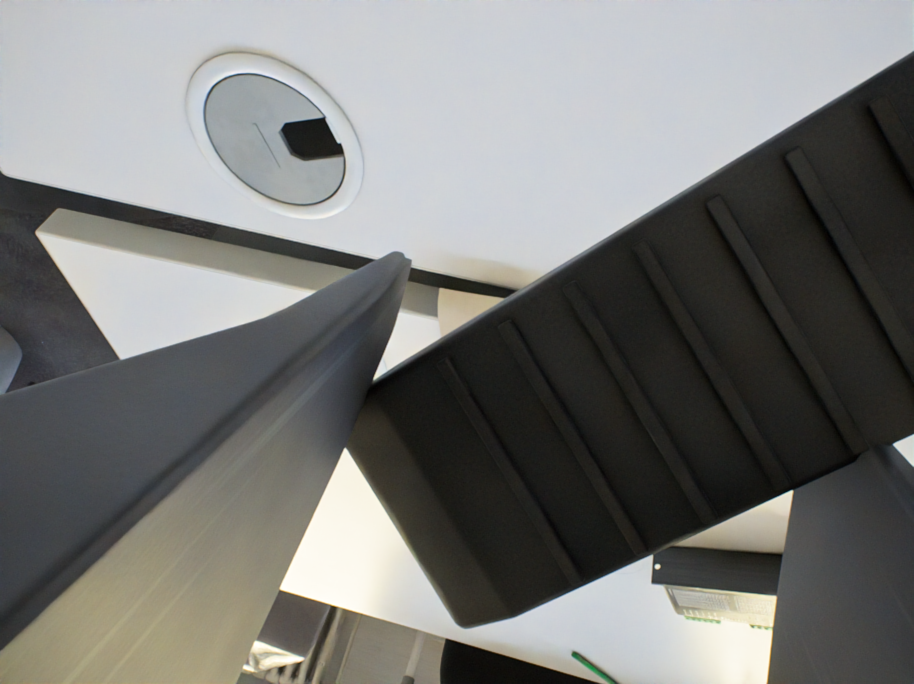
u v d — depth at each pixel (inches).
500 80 10.33
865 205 2.73
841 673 2.59
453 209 12.74
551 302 3.06
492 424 3.22
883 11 8.21
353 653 107.90
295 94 11.55
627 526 3.10
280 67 11.15
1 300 82.74
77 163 14.66
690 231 2.88
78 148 14.25
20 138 14.50
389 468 3.44
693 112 9.90
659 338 2.99
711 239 2.87
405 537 3.56
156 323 18.81
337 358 2.53
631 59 9.52
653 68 9.54
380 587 34.93
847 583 2.71
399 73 10.71
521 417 3.19
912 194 2.68
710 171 10.61
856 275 2.72
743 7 8.59
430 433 3.30
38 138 14.34
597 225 12.10
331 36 10.51
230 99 12.02
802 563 3.05
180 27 11.14
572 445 3.09
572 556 3.22
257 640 63.50
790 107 9.45
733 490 3.04
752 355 2.92
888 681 2.35
